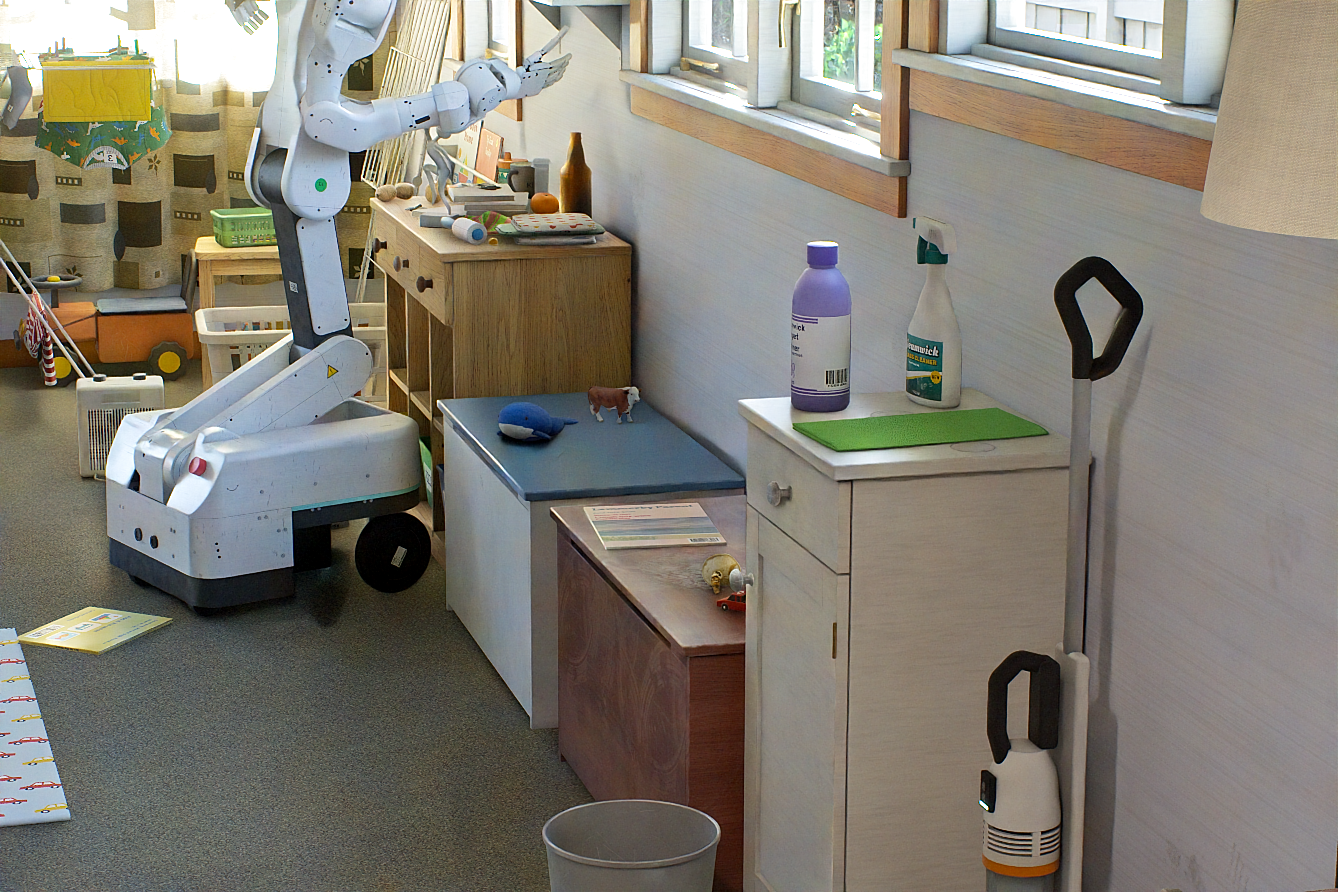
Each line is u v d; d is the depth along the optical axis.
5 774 5.007
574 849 4.061
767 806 4.123
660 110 5.817
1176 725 3.593
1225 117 2.549
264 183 6.133
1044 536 3.789
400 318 6.919
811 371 3.985
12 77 7.643
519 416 5.513
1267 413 3.302
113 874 4.552
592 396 5.764
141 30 8.561
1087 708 3.622
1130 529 3.697
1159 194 3.554
